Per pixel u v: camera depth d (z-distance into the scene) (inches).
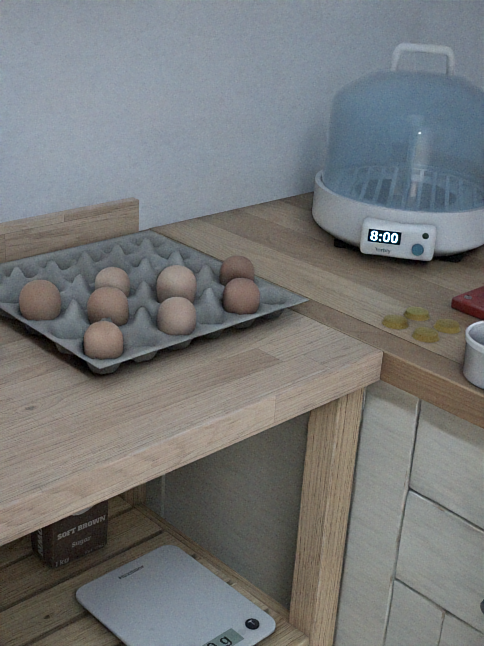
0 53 46.53
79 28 49.06
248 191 61.40
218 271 48.82
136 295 44.31
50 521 32.56
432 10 66.62
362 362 42.34
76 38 49.13
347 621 50.57
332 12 61.28
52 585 51.78
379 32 65.02
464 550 43.66
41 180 50.48
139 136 53.95
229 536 56.79
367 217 52.94
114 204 52.55
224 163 59.14
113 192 53.99
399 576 47.02
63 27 48.41
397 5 65.37
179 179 57.05
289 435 50.84
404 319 45.93
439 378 41.35
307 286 49.73
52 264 45.96
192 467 57.86
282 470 51.92
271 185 62.69
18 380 38.64
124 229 53.56
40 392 37.86
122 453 34.19
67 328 41.57
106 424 35.94
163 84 53.91
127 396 37.98
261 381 39.83
